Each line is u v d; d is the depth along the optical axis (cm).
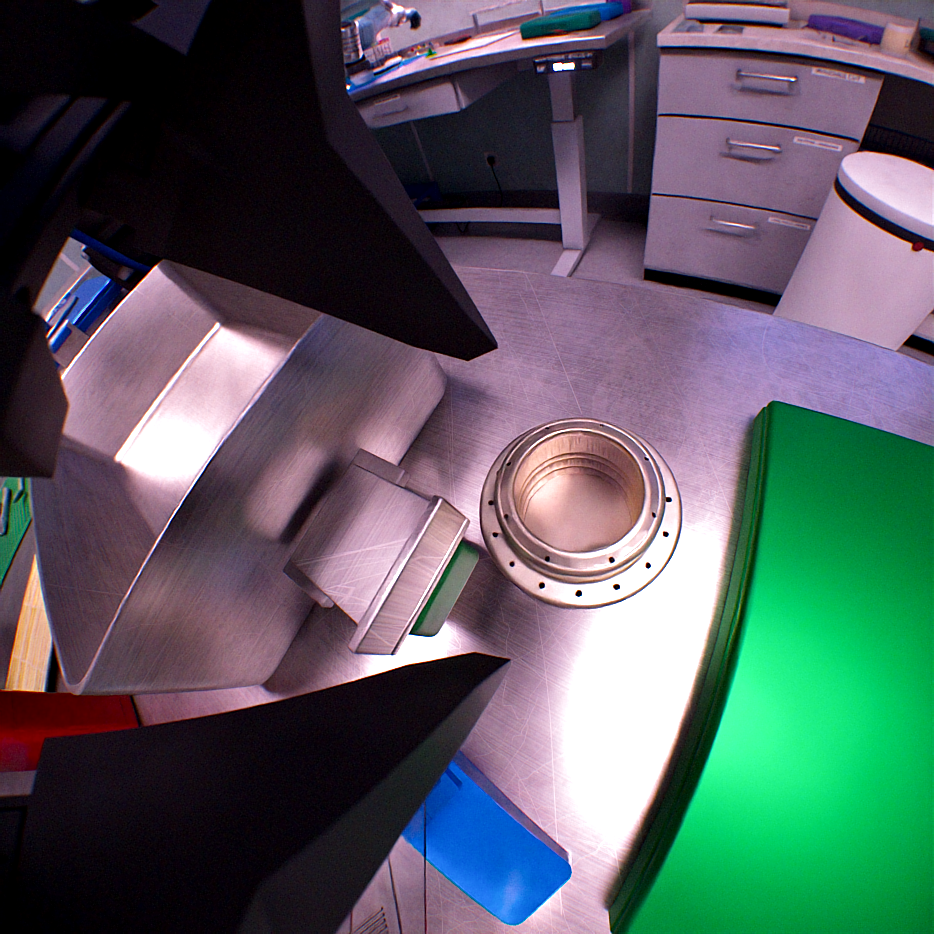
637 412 15.4
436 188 188.1
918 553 8.2
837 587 8.8
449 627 13.4
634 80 105.7
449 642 13.1
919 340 87.0
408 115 94.6
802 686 8.0
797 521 10.1
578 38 58.5
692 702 10.0
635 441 10.7
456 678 5.8
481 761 10.8
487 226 185.1
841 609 8.5
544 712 11.1
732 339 15.8
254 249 5.6
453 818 9.3
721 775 7.6
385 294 6.8
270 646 13.1
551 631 12.4
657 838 7.7
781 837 6.2
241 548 10.7
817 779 6.6
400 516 10.8
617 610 12.1
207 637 10.3
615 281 139.7
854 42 42.6
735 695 8.5
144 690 8.5
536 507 14.6
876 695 7.0
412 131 166.6
